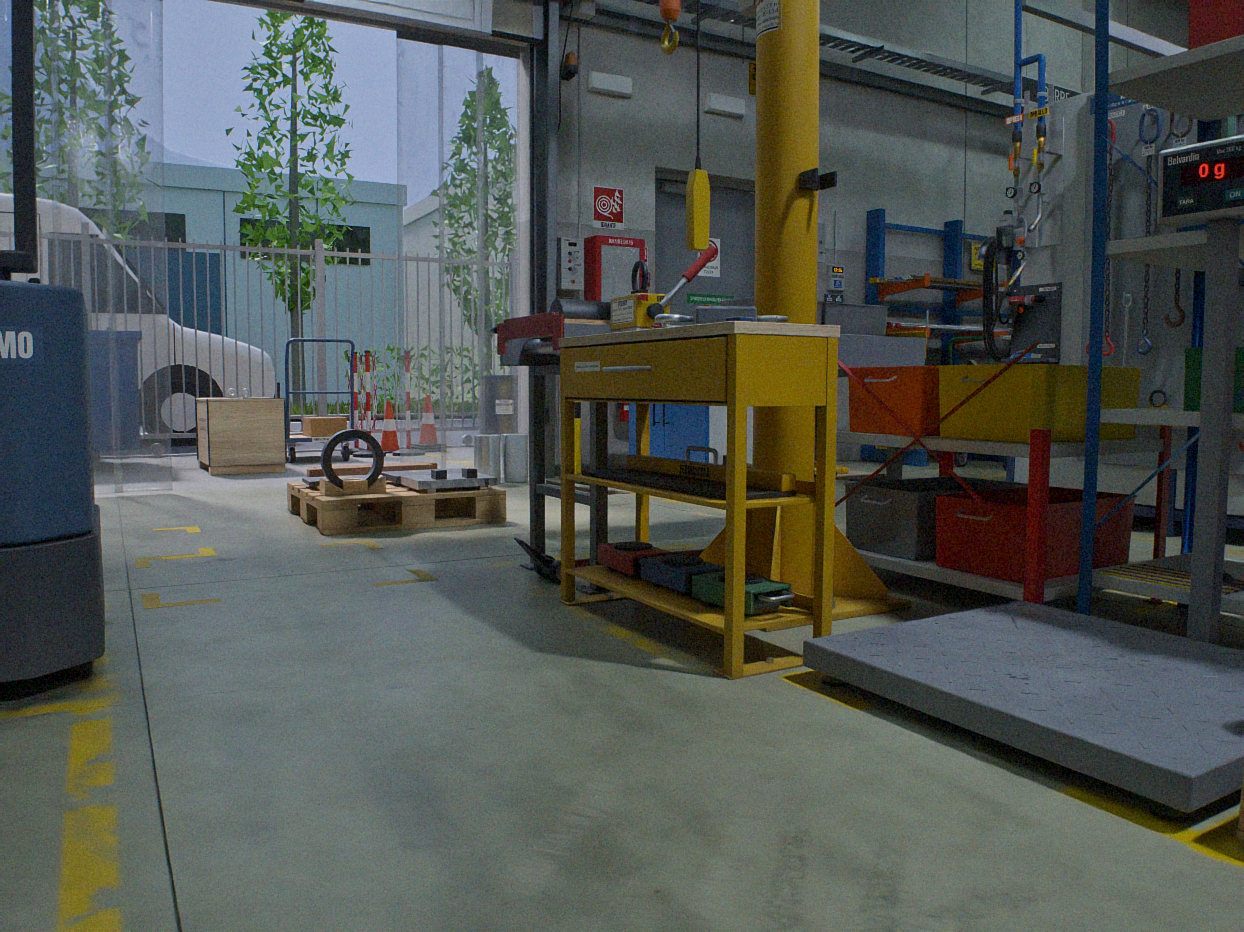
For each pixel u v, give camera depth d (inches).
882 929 39.80
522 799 52.99
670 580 88.29
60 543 69.63
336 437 152.16
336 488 151.82
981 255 170.57
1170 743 51.72
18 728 62.41
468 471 159.52
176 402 367.52
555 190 230.76
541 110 234.23
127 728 63.01
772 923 40.41
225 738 61.61
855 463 285.61
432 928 39.96
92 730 62.46
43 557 68.33
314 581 112.13
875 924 40.20
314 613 96.31
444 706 68.52
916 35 295.78
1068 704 58.63
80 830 48.06
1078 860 45.32
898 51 273.48
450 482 157.26
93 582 72.58
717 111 258.73
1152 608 97.81
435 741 61.68
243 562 123.86
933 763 57.83
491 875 44.53
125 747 59.63
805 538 99.55
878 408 108.59
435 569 119.96
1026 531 89.55
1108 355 150.04
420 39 221.95
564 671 77.18
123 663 77.98
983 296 169.96
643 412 104.18
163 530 150.82
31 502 67.66
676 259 264.04
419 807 51.83
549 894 42.85
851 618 94.74
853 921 40.47
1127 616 94.50
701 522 161.81
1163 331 143.52
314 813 50.86
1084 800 52.09
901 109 294.71
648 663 79.46
